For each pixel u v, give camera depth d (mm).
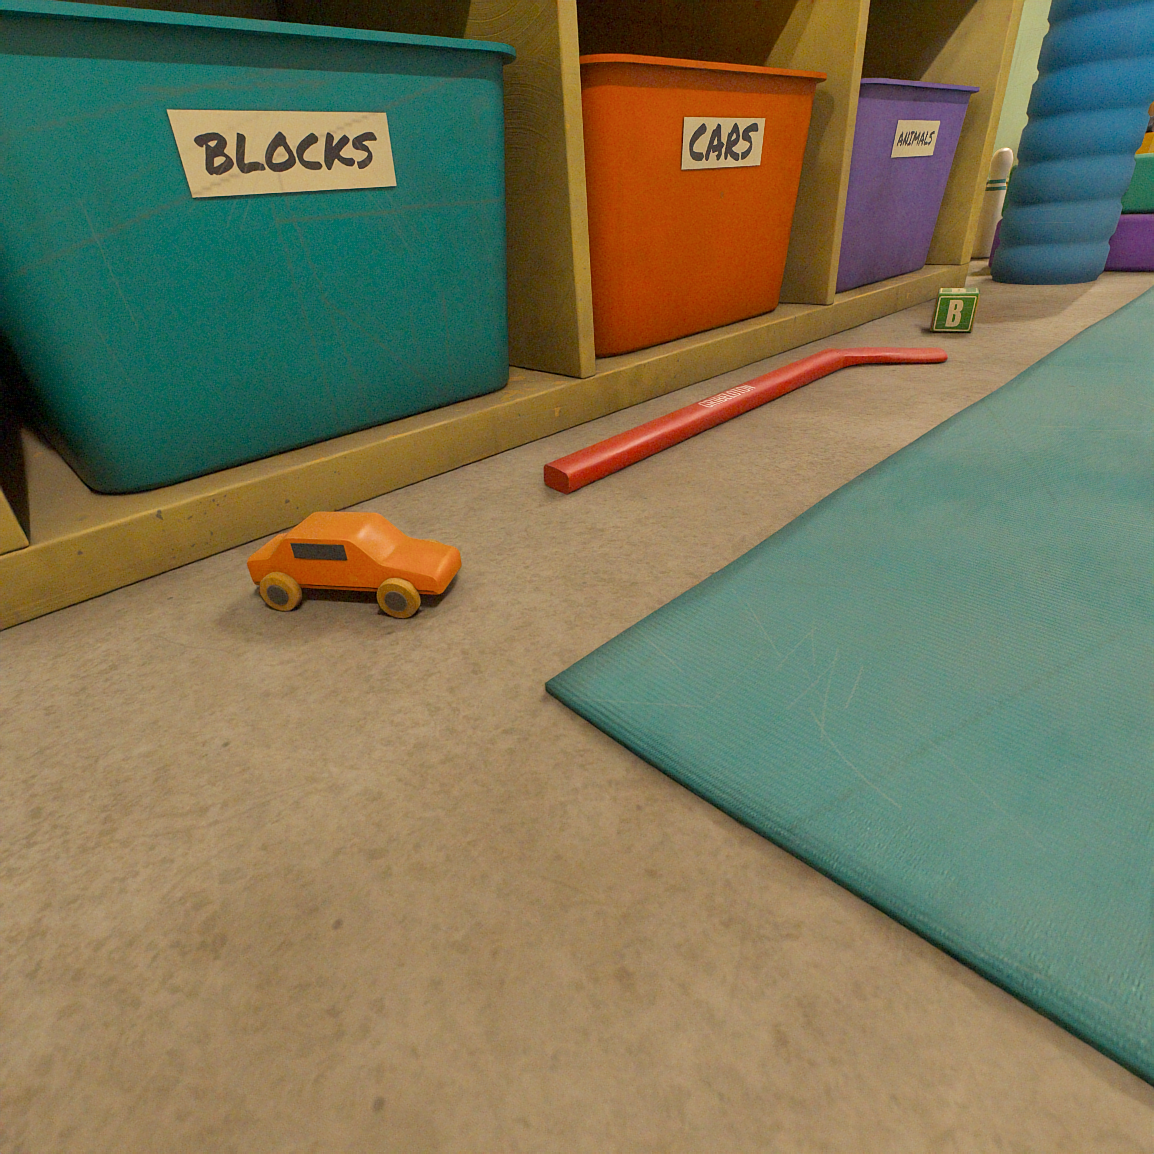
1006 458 387
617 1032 141
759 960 152
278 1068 140
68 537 309
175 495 345
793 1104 128
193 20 283
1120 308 733
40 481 380
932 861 166
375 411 421
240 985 156
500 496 402
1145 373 514
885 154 720
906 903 157
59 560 310
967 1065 132
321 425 400
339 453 388
